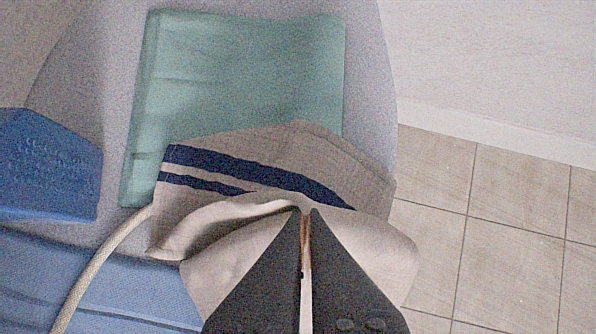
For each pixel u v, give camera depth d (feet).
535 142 3.965
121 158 1.137
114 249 1.079
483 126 3.892
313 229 0.525
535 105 3.342
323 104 1.133
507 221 4.143
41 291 1.042
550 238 4.122
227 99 1.177
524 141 4.006
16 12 1.542
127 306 1.043
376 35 1.263
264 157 1.093
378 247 0.840
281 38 1.221
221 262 0.869
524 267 4.042
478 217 4.141
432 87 3.467
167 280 1.062
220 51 1.208
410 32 2.774
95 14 1.237
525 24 2.419
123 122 1.161
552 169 4.295
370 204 1.132
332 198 1.093
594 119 3.332
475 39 2.677
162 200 1.063
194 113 1.161
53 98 1.169
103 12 1.239
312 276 0.399
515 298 3.968
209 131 1.152
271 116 1.167
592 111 3.215
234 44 1.213
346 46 1.250
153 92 1.168
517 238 4.106
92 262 1.034
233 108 1.171
